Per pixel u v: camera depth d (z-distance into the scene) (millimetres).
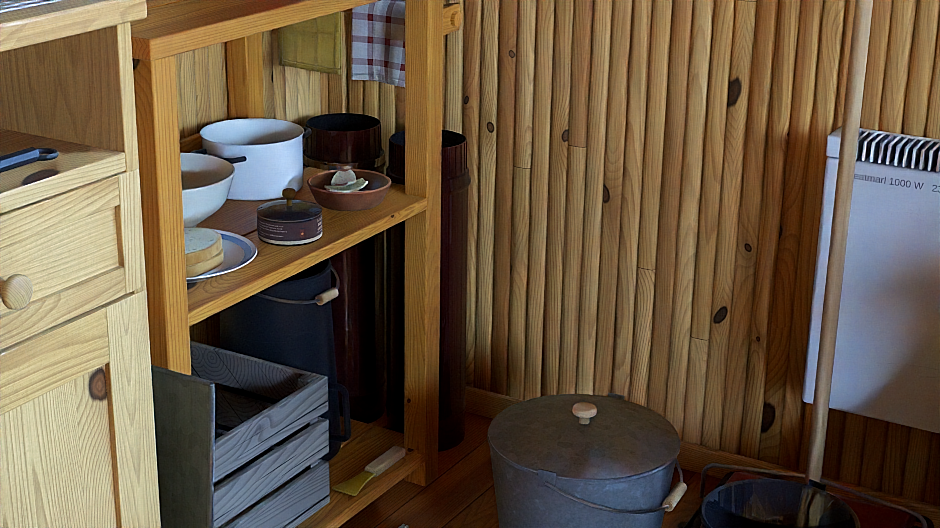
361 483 2215
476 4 2374
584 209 2391
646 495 1907
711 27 2196
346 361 2501
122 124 1541
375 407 2558
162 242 1688
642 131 2297
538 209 2427
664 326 2375
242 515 2004
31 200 1447
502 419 2009
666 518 2270
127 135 1548
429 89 2134
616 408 2022
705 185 2269
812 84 2142
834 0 2089
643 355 2409
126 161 1554
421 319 2256
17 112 1611
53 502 1564
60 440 1556
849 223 2073
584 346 2460
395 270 2371
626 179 2332
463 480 2372
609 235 2376
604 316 2424
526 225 2450
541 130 2382
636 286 2381
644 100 2281
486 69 2399
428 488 2345
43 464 1541
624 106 2300
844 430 2278
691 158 2267
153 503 1698
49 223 1473
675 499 1936
